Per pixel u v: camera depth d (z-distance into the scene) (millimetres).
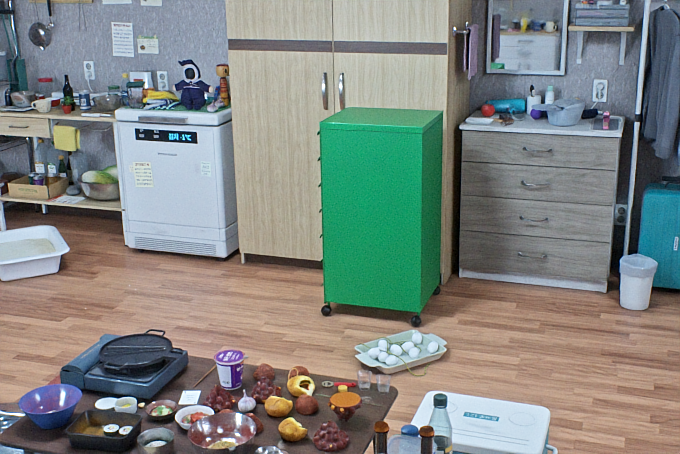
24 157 6100
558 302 4457
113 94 5532
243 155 4860
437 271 4475
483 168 4566
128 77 5635
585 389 3588
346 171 4083
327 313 4321
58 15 5670
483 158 4551
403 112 4249
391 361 3767
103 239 5556
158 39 5483
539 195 4511
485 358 3871
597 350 3927
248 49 4661
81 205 5441
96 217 6016
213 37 5354
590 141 4345
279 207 4883
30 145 6014
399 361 3827
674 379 3656
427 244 4201
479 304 4451
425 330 4163
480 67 4873
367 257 4180
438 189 4332
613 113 4711
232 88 4761
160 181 5069
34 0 5678
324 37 4502
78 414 2813
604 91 4682
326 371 3780
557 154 4418
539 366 3789
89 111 5394
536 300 4487
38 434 2701
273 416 2779
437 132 4203
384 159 4004
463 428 2677
